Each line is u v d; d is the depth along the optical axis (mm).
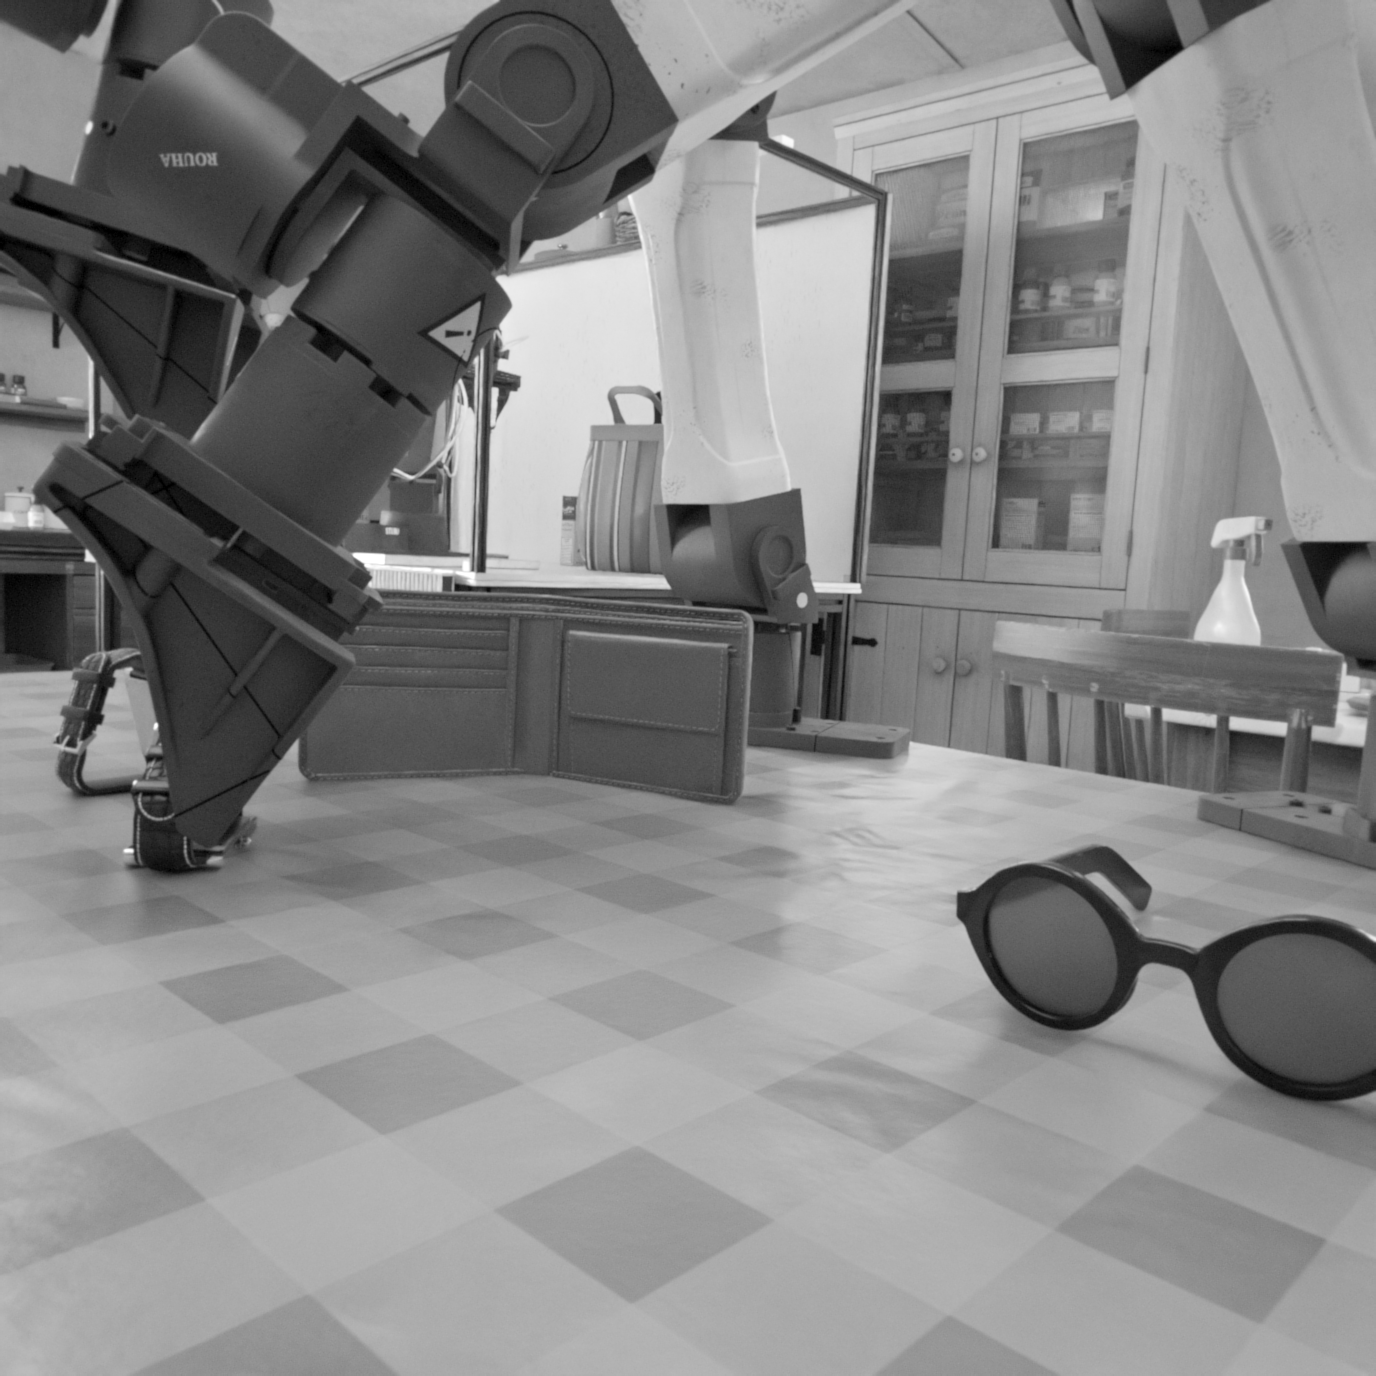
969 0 2985
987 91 2722
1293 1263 200
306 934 339
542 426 3412
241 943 328
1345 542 490
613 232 4090
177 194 367
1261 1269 198
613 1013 293
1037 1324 181
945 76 3332
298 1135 226
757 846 469
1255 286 446
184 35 465
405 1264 187
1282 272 433
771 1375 166
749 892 404
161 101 358
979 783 631
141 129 359
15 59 3940
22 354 4057
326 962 317
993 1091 260
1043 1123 246
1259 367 466
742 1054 273
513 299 3476
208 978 302
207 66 366
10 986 290
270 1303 176
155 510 339
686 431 690
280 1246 190
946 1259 196
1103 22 451
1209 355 2635
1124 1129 246
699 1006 300
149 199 371
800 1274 190
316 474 378
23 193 448
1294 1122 253
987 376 2767
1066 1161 231
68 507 334
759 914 380
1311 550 492
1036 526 2715
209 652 367
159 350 463
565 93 366
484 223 390
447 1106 240
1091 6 451
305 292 383
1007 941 304
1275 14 406
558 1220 202
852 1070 267
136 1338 167
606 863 432
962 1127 243
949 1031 292
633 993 307
